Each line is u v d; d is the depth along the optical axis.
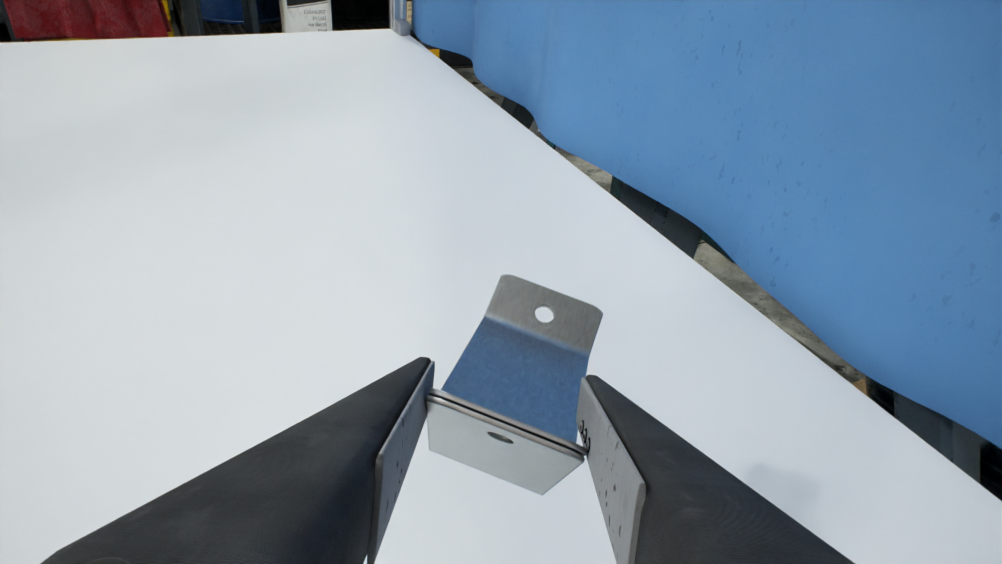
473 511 0.327
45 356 0.388
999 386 0.384
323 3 3.178
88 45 0.823
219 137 0.646
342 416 0.119
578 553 0.314
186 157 0.606
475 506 0.330
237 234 0.510
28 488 0.318
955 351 0.394
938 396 0.410
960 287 0.379
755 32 0.488
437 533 0.316
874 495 0.357
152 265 0.469
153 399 0.369
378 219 0.546
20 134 0.614
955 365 0.397
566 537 0.320
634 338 0.448
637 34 0.579
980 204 0.358
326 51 0.888
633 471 0.109
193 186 0.564
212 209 0.537
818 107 0.442
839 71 0.424
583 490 0.343
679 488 0.101
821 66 0.436
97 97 0.697
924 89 0.375
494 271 0.499
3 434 0.342
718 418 0.394
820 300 0.462
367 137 0.676
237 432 0.355
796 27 0.454
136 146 0.615
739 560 0.079
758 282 0.515
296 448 0.100
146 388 0.375
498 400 0.188
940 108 0.367
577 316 0.240
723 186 0.546
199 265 0.473
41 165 0.570
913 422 0.589
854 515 0.346
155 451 0.341
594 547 0.317
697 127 0.556
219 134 0.651
